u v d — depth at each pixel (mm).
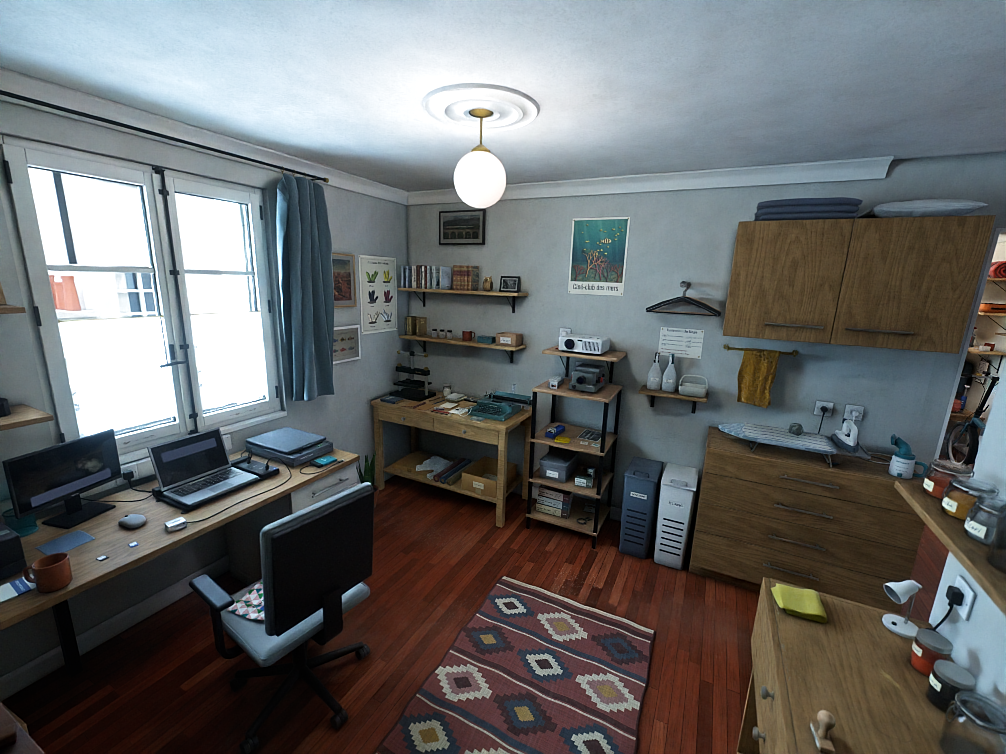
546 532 3100
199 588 1520
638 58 1320
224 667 1962
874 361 2428
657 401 3002
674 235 2764
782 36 1180
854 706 1029
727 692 1922
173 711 1760
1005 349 4472
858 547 2239
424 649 2092
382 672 1963
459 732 1710
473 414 3156
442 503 3451
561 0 1060
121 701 1793
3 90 1574
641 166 2528
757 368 2612
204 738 1662
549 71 1420
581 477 2964
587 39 1226
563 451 3217
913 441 2416
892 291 2078
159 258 2109
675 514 2672
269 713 1685
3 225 1628
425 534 3027
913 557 2142
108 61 1452
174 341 2213
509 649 2101
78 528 1726
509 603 2402
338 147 2349
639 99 1613
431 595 2449
